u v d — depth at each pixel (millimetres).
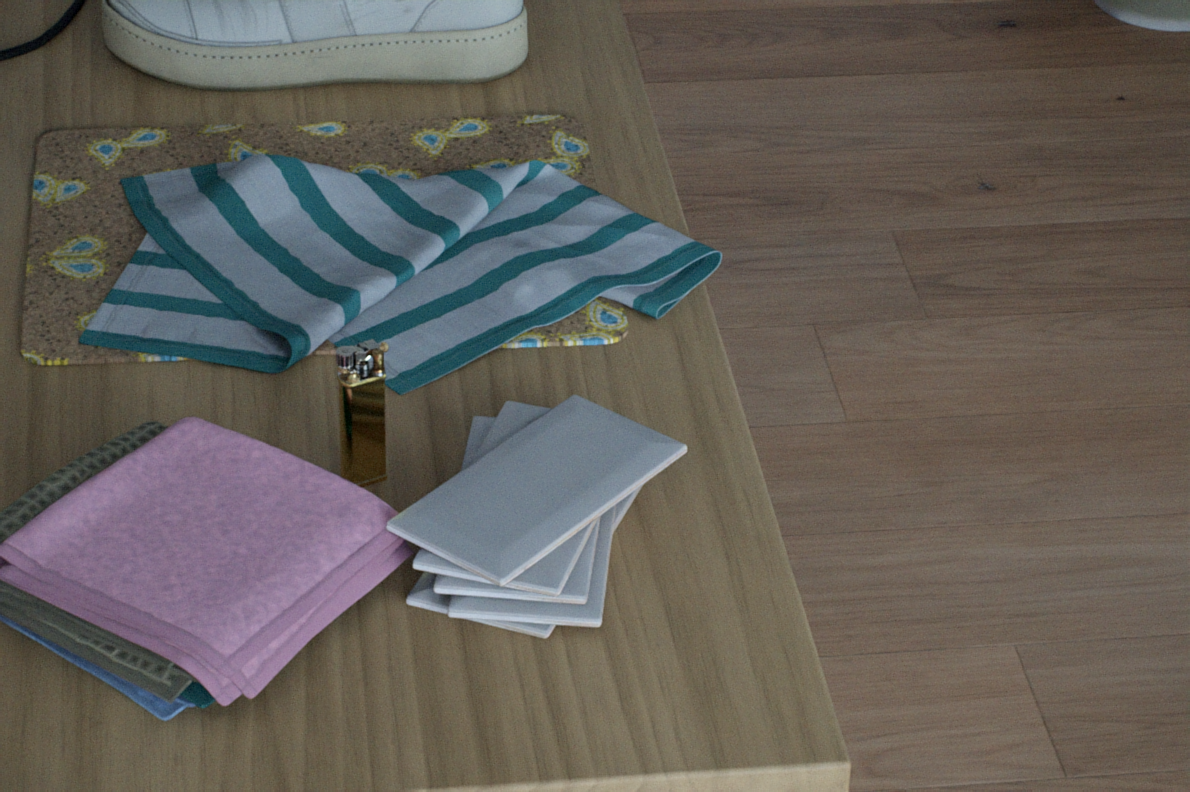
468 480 1511
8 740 1389
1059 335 3239
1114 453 3056
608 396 1639
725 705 1424
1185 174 3541
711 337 1692
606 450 1535
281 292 1707
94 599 1428
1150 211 3466
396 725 1405
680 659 1452
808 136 3593
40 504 1486
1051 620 2824
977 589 2861
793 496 2979
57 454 1580
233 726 1402
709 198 3464
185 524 1480
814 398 3125
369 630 1464
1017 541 2926
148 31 1905
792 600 1493
